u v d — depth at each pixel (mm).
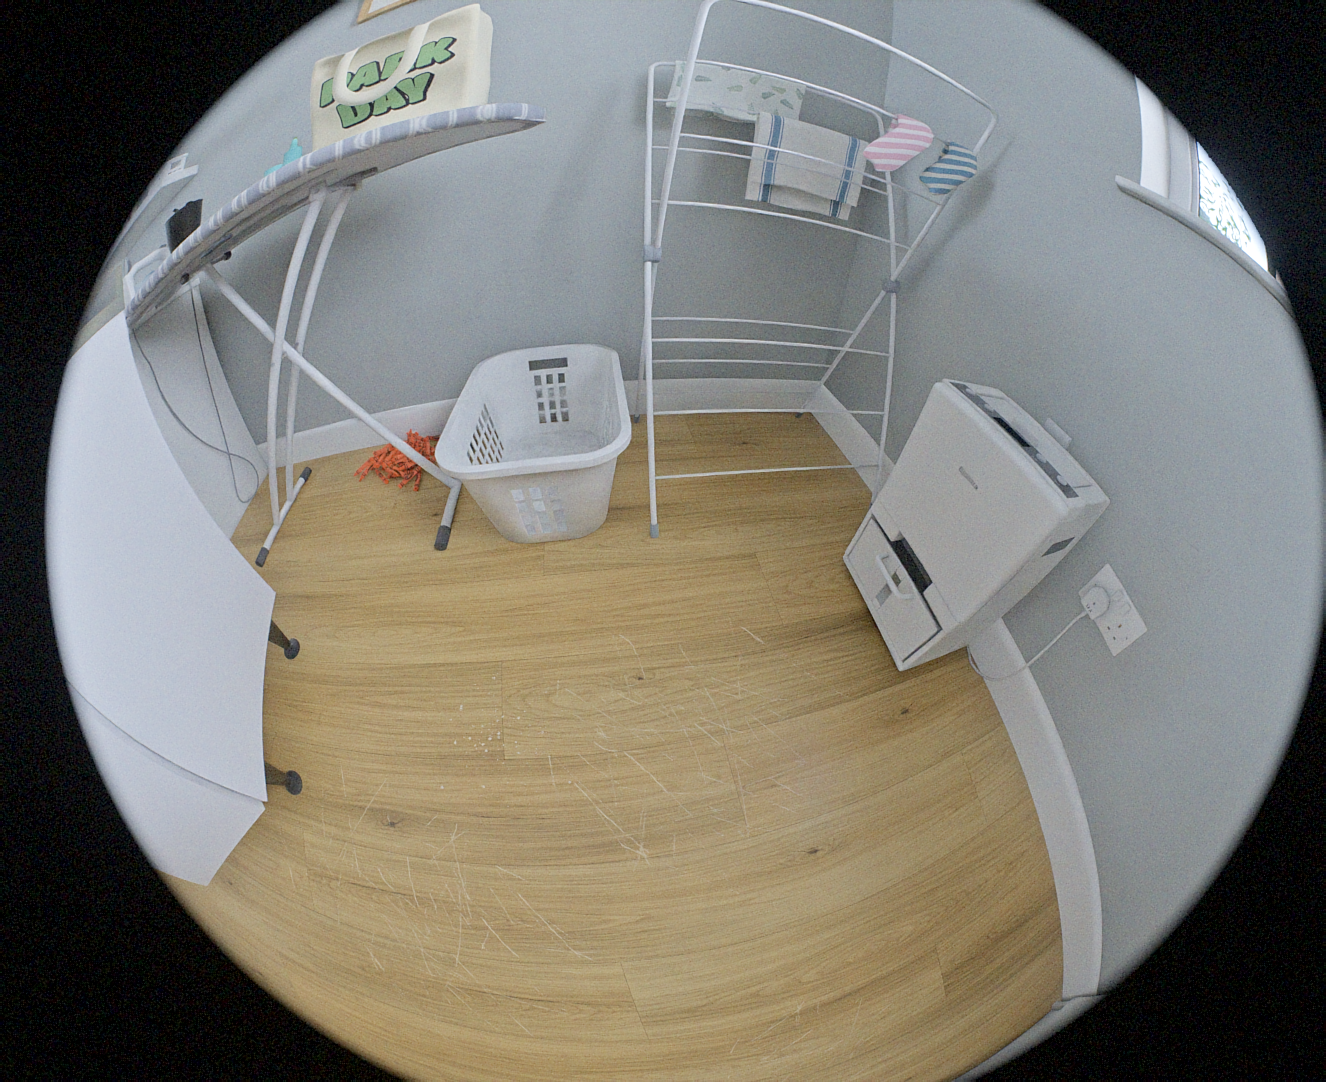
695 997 267
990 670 670
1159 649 285
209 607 301
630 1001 253
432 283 778
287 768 388
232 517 729
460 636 681
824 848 468
